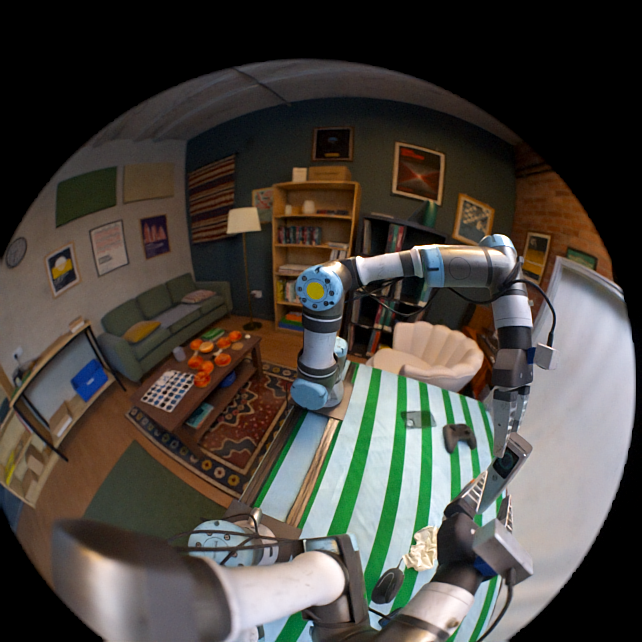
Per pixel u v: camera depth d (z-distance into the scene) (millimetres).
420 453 532
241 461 1187
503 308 153
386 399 700
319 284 267
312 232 1497
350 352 2104
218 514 910
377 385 754
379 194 1180
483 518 335
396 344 1486
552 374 292
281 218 1540
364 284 348
